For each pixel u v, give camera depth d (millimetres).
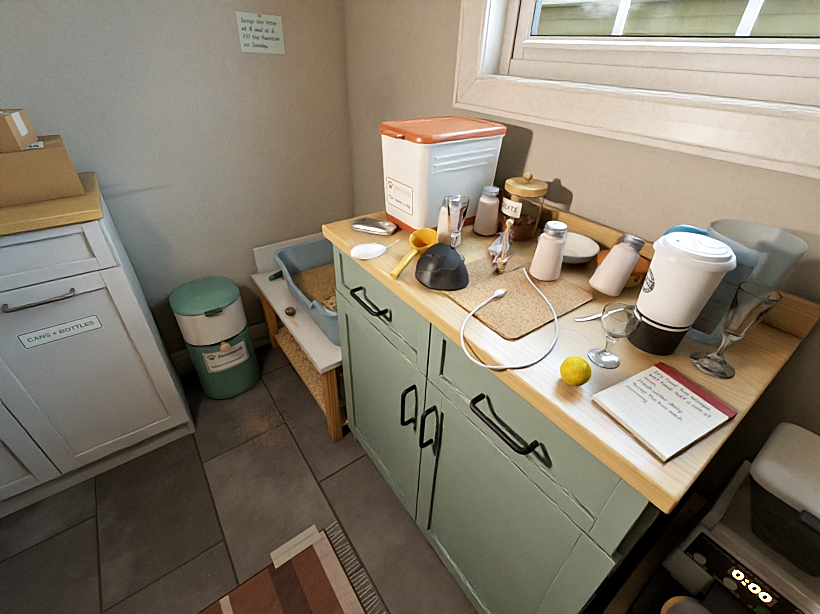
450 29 1031
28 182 929
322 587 1040
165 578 1052
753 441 742
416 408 858
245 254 1612
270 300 1492
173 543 1126
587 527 527
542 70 925
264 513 1205
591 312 658
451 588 1053
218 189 1432
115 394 1187
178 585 1040
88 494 1238
